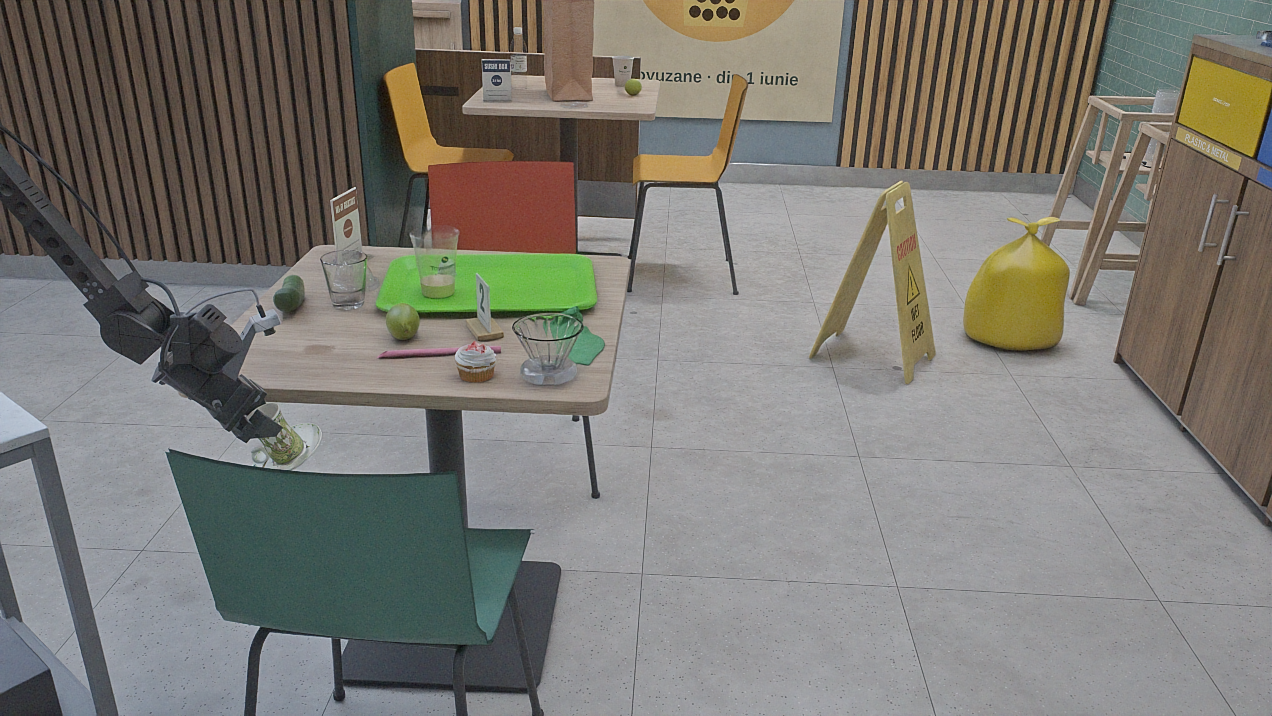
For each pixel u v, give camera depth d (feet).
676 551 8.182
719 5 17.201
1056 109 17.618
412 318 5.820
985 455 9.707
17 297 12.691
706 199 17.442
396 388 5.344
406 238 14.168
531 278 6.843
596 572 7.908
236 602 4.789
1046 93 17.565
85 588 5.160
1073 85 17.439
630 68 13.445
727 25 17.329
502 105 12.173
